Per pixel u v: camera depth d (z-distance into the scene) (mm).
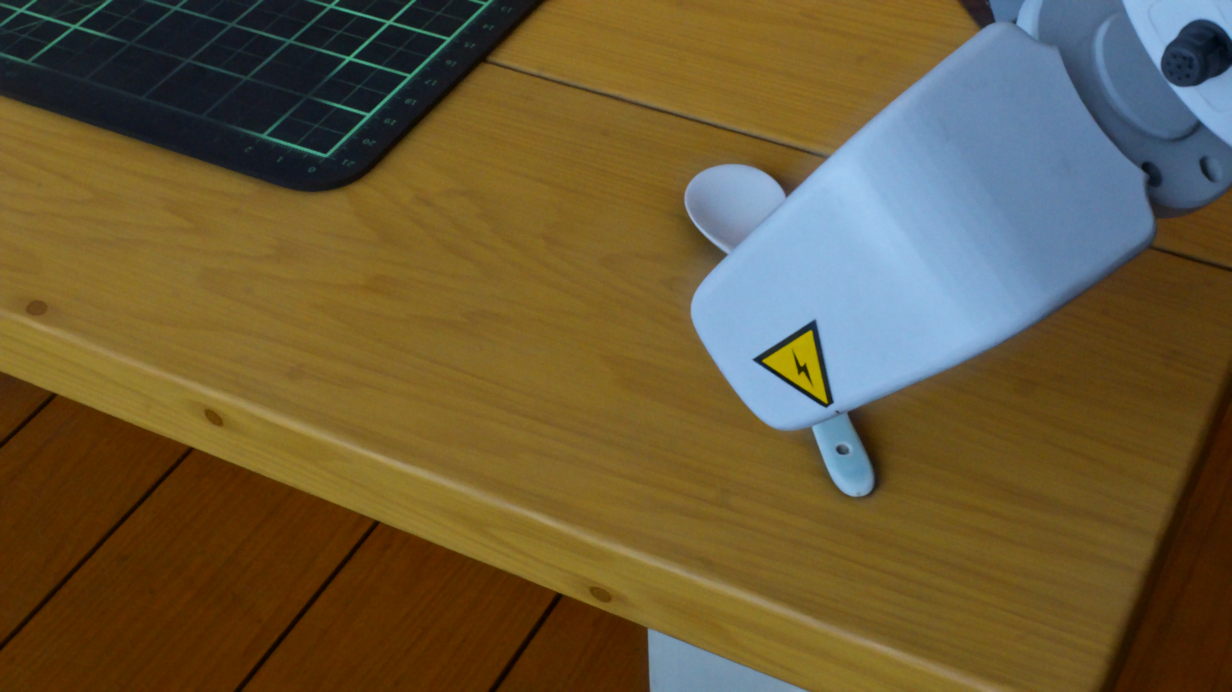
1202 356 518
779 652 466
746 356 389
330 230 572
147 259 564
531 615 1427
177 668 1399
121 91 627
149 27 656
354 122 609
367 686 1381
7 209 585
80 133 614
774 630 461
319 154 597
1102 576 460
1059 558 465
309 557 1478
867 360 368
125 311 546
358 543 1489
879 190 355
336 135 604
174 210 582
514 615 1427
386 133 604
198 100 621
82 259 565
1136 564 463
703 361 523
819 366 376
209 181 593
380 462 500
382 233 570
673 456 495
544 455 497
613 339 531
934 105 361
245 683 1391
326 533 1497
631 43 645
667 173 588
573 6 664
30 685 1391
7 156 606
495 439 502
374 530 1497
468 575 1459
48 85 631
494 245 564
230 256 564
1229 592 1423
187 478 1547
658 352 526
